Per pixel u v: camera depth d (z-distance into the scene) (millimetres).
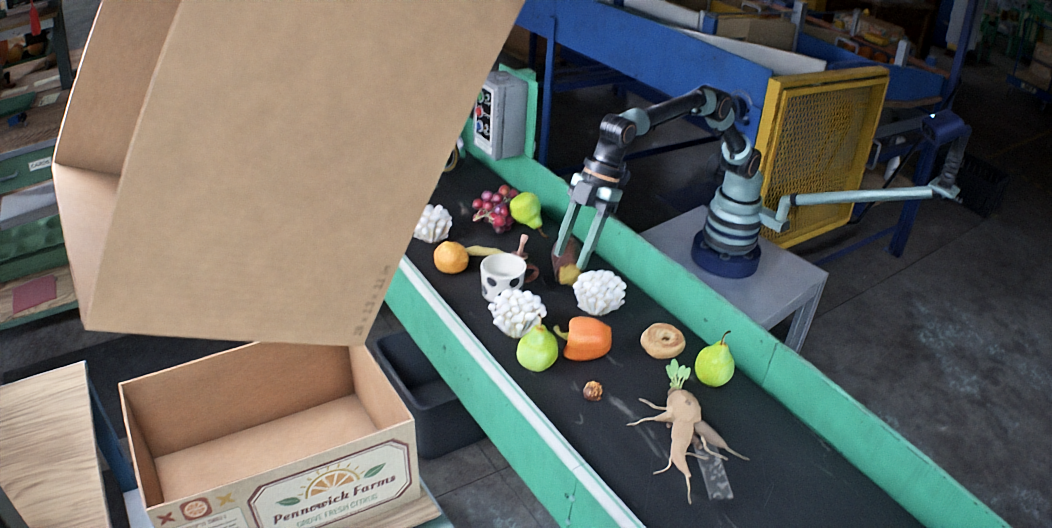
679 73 2312
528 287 1477
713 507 1012
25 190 2746
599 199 1135
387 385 1069
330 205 548
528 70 1737
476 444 2124
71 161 668
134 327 482
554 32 2838
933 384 2418
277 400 1208
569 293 1467
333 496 999
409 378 2276
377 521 1070
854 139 2327
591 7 2606
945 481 929
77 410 996
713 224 1629
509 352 1300
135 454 900
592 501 1029
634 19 2420
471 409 1362
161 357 2323
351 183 550
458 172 1910
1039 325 2771
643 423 1162
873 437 1049
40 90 2324
